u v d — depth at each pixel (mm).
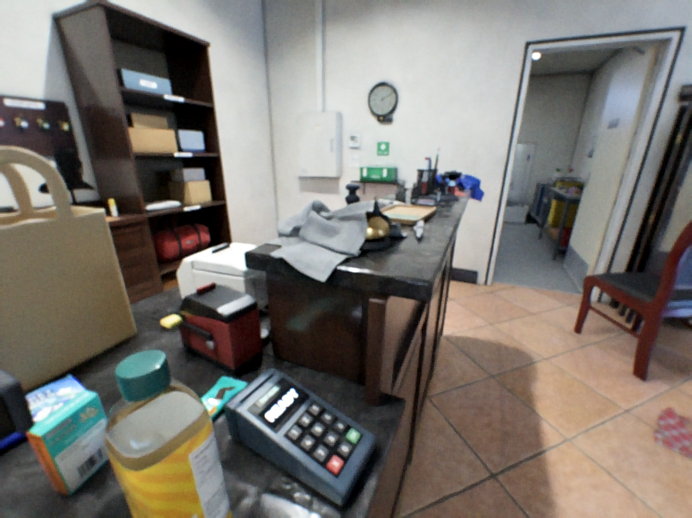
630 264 2382
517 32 2275
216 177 2348
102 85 1610
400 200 1009
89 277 500
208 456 227
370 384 418
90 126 1756
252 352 503
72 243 471
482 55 2408
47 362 460
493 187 2677
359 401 436
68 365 486
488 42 2366
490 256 3012
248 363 499
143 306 704
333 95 2990
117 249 1683
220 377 480
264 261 445
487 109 2511
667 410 1466
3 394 205
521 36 2273
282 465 330
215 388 440
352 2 2661
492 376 1730
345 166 3173
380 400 424
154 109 2167
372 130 2945
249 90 3003
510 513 1051
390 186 3048
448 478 1171
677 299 1644
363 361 455
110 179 1835
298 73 3061
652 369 1783
